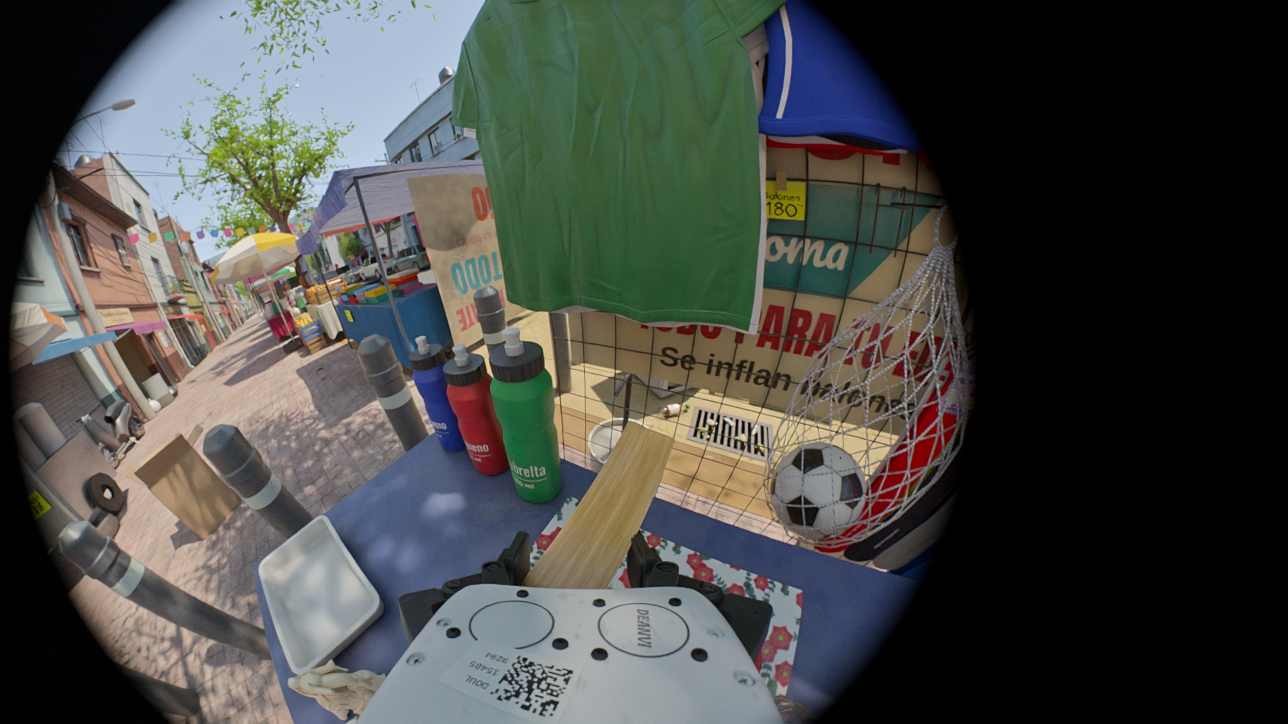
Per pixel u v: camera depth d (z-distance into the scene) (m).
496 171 0.458
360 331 3.115
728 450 1.057
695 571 0.212
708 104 0.195
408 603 0.088
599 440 1.083
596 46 0.228
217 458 0.452
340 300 3.302
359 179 1.665
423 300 2.432
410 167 1.819
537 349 0.275
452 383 0.352
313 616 0.232
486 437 0.383
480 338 2.807
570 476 0.391
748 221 0.238
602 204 0.368
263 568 0.268
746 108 0.167
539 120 0.354
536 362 0.260
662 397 1.530
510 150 0.411
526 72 0.309
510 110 0.368
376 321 2.541
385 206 2.507
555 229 0.448
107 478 1.204
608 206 0.365
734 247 0.268
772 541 0.198
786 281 0.332
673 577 0.080
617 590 0.074
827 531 0.211
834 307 0.277
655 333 0.589
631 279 0.398
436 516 0.373
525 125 0.371
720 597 0.064
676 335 0.552
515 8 0.235
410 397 0.922
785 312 0.355
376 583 0.281
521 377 0.260
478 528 0.344
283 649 0.169
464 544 0.324
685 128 0.230
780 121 0.153
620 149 0.300
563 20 0.220
